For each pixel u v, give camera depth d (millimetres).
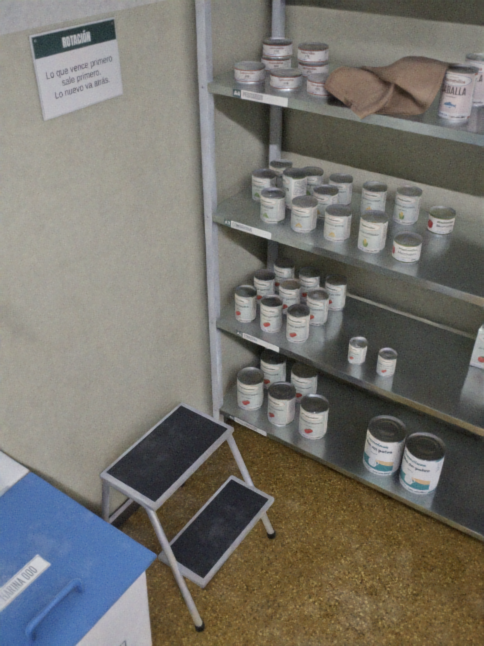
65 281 1581
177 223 1887
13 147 1322
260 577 2014
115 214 1651
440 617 1896
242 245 2246
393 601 1941
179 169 1809
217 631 1868
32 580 1227
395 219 1853
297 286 2124
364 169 2003
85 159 1501
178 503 2258
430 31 1683
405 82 1404
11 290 1446
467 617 1894
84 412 1817
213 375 2301
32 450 1685
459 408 1786
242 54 1873
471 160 1790
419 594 1960
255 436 2528
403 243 1629
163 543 1748
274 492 2296
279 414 2271
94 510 2024
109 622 1232
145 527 2174
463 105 1389
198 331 2192
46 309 1558
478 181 1808
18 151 1336
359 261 1686
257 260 2375
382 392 1866
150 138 1665
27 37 1261
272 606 1932
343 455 2189
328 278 2164
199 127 1821
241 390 2330
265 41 1762
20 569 1247
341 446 2224
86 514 1357
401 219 1837
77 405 1780
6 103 1272
